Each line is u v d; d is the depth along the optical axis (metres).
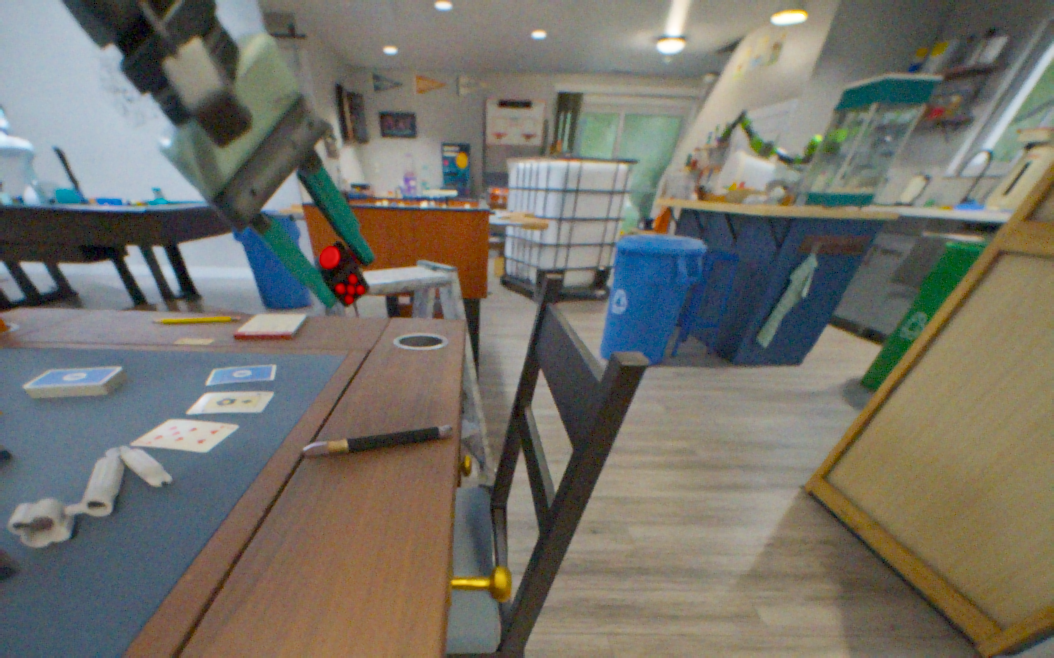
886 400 1.400
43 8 3.563
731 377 2.778
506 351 3.093
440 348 0.666
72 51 3.737
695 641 1.138
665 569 1.352
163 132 0.249
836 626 1.190
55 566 0.278
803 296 2.604
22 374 0.538
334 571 0.280
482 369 2.778
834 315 3.954
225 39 0.220
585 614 1.201
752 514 1.596
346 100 6.176
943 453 1.229
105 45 0.209
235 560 0.289
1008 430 1.081
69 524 0.298
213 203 0.260
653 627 1.171
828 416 2.325
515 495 1.655
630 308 2.654
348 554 0.294
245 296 4.308
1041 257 1.022
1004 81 3.077
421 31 4.786
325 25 4.696
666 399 2.456
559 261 4.189
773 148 3.312
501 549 0.789
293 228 3.602
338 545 0.301
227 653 0.230
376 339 0.698
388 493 0.352
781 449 2.009
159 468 0.355
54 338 0.658
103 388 0.491
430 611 0.256
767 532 1.513
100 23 0.193
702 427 2.176
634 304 2.626
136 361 0.586
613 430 0.340
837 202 2.365
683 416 2.276
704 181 5.372
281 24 4.450
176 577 0.273
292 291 3.842
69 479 0.357
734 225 2.984
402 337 0.704
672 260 2.400
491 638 0.586
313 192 0.302
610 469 1.827
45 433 0.419
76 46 3.716
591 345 3.265
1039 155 2.677
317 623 0.247
